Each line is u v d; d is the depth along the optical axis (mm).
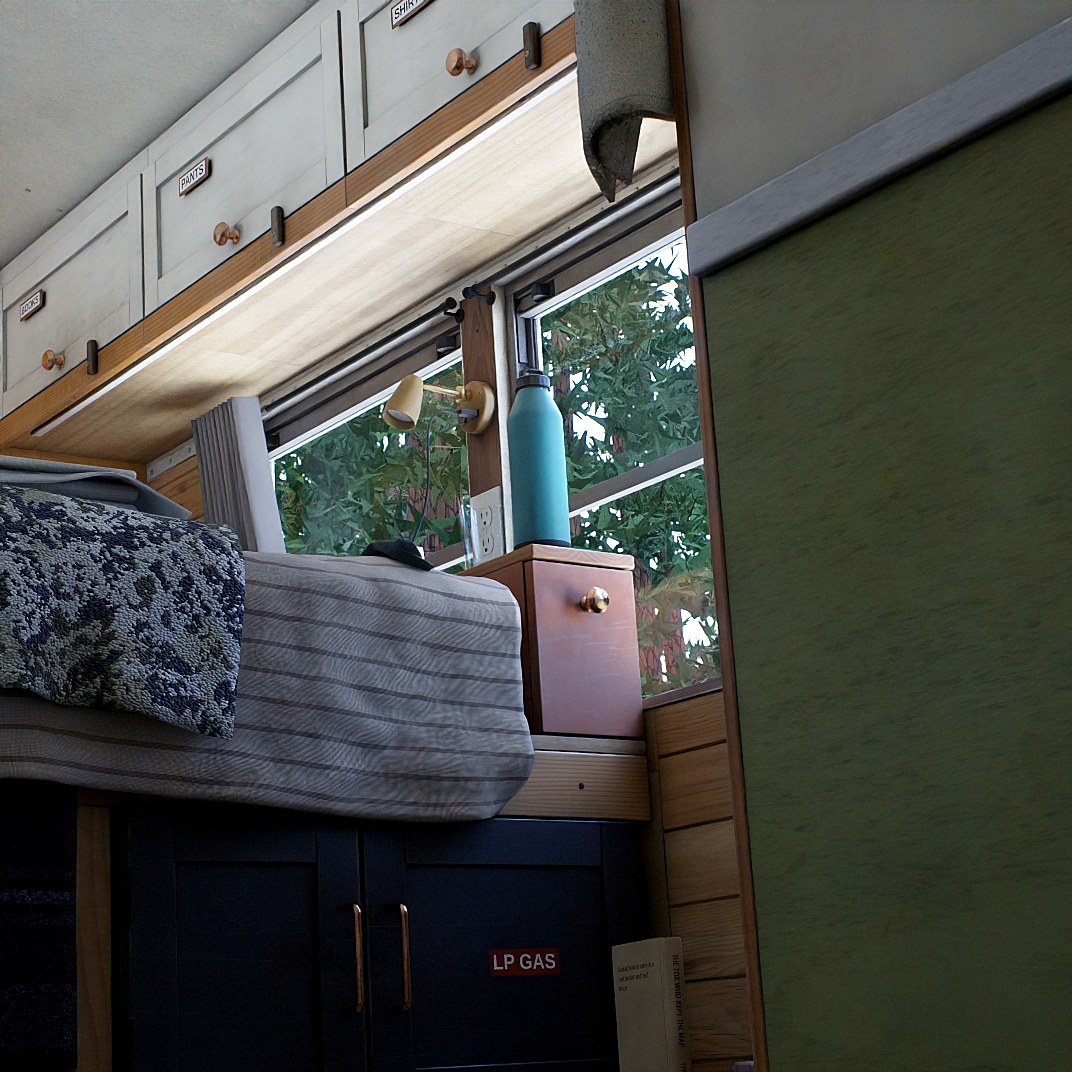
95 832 2219
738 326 1380
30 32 3156
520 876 2505
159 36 3128
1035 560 1160
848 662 1268
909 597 1233
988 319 1205
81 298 3529
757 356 1362
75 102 3323
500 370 3042
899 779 1226
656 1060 2229
